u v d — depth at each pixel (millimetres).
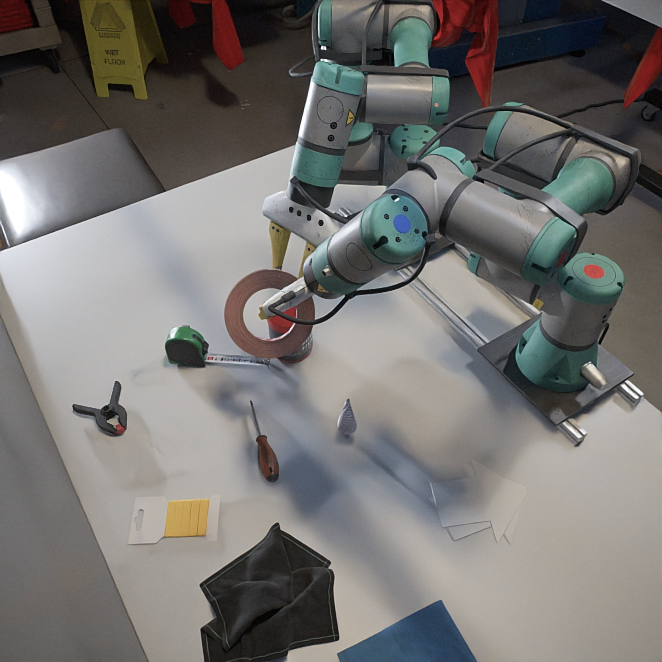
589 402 998
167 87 3447
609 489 931
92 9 3096
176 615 814
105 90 3352
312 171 785
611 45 3784
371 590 835
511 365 1046
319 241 820
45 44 3364
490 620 812
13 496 469
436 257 1253
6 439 561
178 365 1076
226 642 783
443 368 1074
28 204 1542
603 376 966
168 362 1080
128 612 816
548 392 1011
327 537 882
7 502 439
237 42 2827
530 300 950
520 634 801
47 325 1134
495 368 1047
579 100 3374
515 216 582
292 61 3642
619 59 3671
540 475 945
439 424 1002
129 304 1167
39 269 1227
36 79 3498
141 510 907
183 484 933
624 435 990
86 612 531
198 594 831
